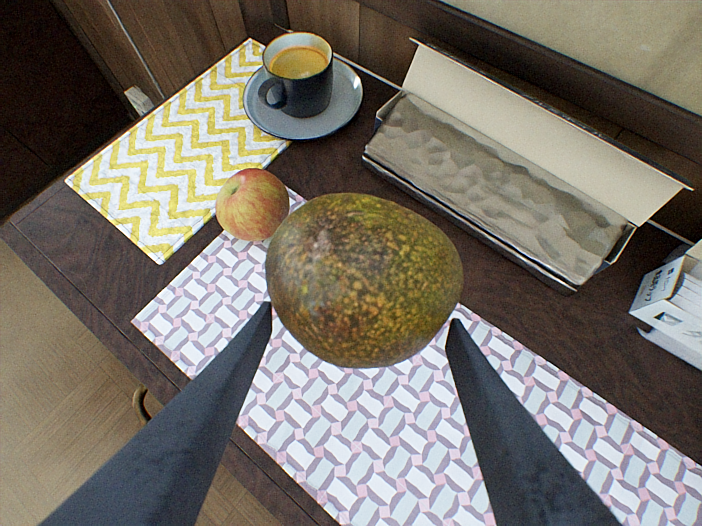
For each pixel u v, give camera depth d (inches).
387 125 15.36
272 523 38.79
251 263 14.79
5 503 39.81
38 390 44.67
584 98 13.21
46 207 16.10
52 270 14.94
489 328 13.56
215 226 15.56
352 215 4.85
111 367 45.69
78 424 43.04
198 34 27.50
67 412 43.60
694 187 13.31
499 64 14.29
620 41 11.49
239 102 18.28
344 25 18.08
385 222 4.81
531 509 2.99
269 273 5.17
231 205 13.11
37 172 52.77
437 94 15.30
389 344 4.84
